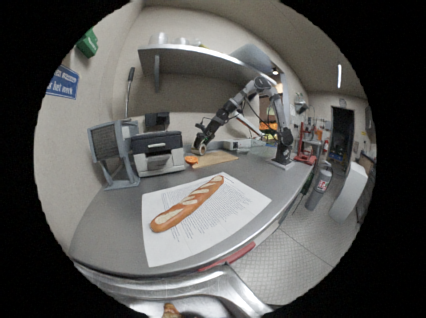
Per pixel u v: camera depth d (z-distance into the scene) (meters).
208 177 0.342
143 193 0.247
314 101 1.592
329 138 1.412
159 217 0.149
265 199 0.210
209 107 0.643
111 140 0.201
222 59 0.346
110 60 0.196
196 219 0.175
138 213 0.173
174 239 0.127
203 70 0.468
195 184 0.302
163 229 0.131
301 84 1.359
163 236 0.130
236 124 0.775
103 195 0.199
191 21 0.305
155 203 0.213
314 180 1.330
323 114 1.435
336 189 0.758
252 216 0.168
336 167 1.462
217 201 0.226
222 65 0.406
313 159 0.386
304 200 0.964
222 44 0.500
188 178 0.340
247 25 0.412
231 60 0.350
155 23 0.215
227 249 0.108
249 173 0.353
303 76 1.098
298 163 0.393
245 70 0.432
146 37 0.271
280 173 0.325
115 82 0.333
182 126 0.607
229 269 0.072
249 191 0.251
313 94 1.524
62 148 0.070
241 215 0.176
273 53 0.742
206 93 0.604
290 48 0.527
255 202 0.207
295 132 1.444
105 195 0.202
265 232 0.593
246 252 0.370
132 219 0.152
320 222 0.481
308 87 1.441
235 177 0.333
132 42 0.246
